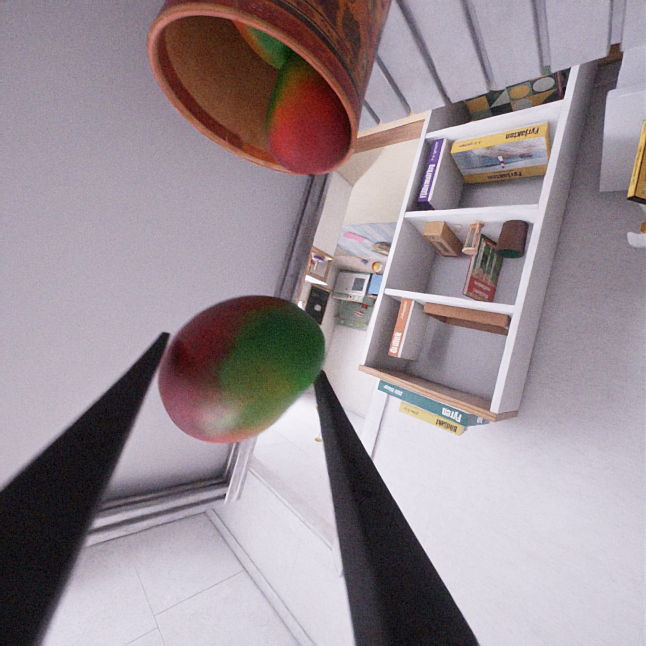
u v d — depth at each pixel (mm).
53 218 300
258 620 1342
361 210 2818
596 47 291
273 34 172
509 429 992
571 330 947
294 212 517
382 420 1288
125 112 328
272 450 3019
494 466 996
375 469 126
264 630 1307
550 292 1005
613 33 287
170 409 141
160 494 412
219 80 293
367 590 92
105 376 353
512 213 833
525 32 295
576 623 801
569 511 858
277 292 506
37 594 59
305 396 5539
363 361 1017
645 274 868
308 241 512
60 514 71
